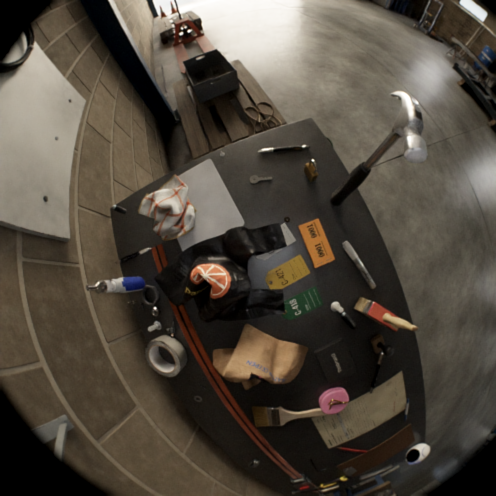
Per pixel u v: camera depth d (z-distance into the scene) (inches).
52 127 9.79
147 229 17.95
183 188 17.82
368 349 15.14
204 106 57.04
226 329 15.96
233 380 11.41
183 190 17.78
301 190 18.46
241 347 13.71
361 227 17.63
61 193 11.56
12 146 4.26
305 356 15.29
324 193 18.37
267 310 16.22
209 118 55.71
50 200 9.88
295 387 14.57
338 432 12.69
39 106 6.79
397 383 13.84
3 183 3.80
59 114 10.66
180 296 15.39
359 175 12.00
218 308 13.81
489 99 61.81
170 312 16.27
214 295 13.33
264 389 14.58
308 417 13.58
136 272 17.06
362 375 14.52
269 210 18.11
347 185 13.86
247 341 14.20
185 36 73.72
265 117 55.18
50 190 9.97
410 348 14.77
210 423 13.41
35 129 7.08
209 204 18.26
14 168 5.00
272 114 55.41
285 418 13.20
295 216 17.95
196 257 17.22
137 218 18.22
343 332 15.66
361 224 17.69
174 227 17.09
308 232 17.19
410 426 11.39
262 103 56.56
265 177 18.70
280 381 12.64
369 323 15.72
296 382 14.70
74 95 13.06
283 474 10.64
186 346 15.57
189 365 15.12
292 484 8.77
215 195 18.43
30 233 7.13
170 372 13.24
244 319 15.65
